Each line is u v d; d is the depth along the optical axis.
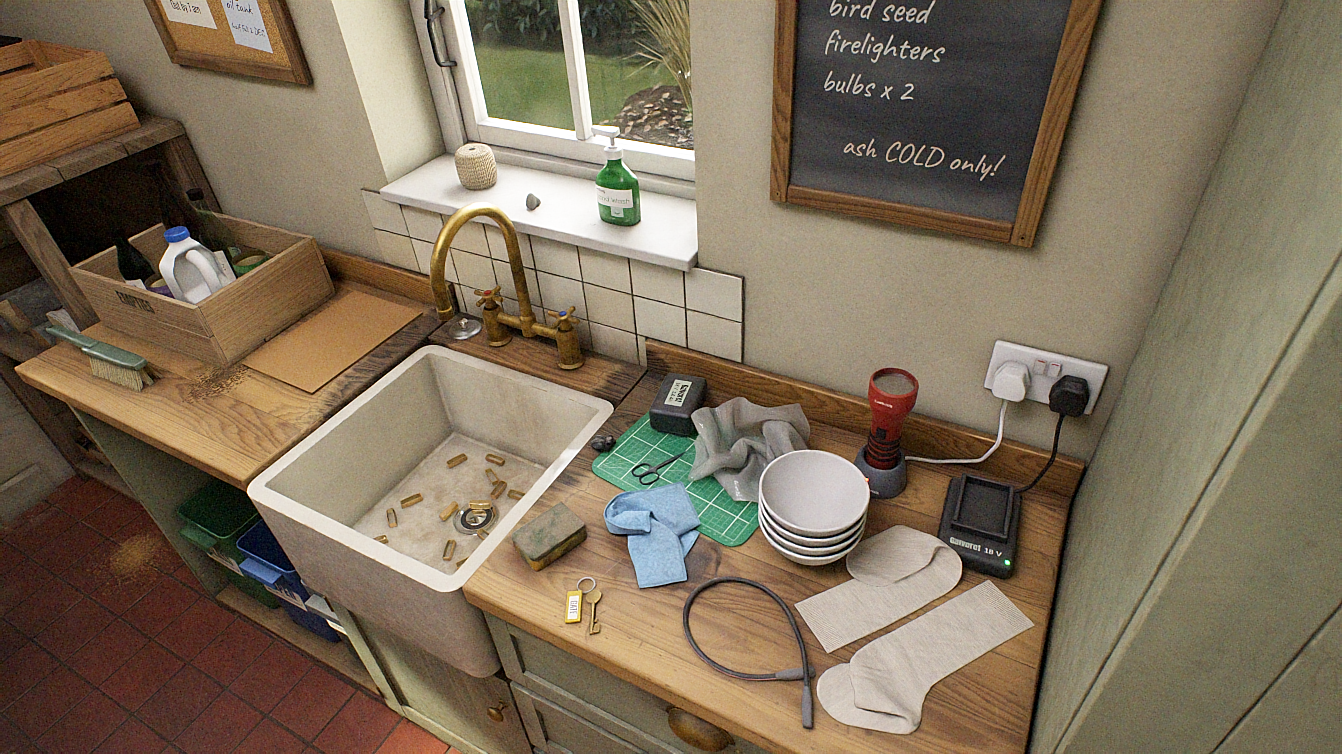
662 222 1.337
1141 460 0.743
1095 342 1.013
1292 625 0.517
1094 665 0.678
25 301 2.076
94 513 2.471
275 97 1.540
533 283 1.480
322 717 1.891
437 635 1.225
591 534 1.152
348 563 1.224
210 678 1.992
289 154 1.630
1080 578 0.892
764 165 1.097
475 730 1.590
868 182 1.025
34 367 1.568
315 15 1.352
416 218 1.536
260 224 1.692
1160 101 0.821
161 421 1.412
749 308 1.266
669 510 1.174
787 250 1.163
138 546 2.352
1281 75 0.642
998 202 0.957
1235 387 0.505
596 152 1.466
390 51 1.448
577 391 1.435
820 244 1.129
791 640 0.997
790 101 1.002
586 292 1.423
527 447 1.585
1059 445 1.133
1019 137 0.901
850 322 1.185
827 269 1.148
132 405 1.453
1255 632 0.534
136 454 1.828
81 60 1.592
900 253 1.075
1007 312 1.049
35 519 2.463
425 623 1.218
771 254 1.181
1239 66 0.771
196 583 2.231
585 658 1.025
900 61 0.915
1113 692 0.637
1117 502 0.803
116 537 2.385
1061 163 0.905
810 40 0.952
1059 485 1.152
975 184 0.958
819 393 1.276
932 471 1.215
